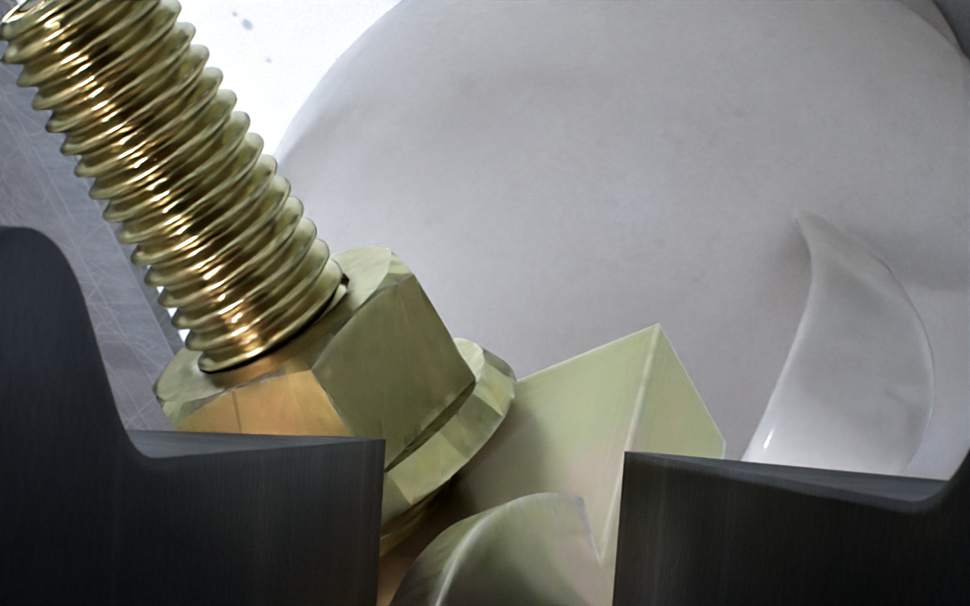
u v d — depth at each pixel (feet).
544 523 0.405
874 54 1.093
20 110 1.589
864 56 1.088
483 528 0.380
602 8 1.085
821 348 0.892
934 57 1.127
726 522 0.320
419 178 1.064
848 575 0.255
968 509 0.215
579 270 1.020
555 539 0.407
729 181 1.028
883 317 0.931
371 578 0.402
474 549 0.374
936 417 1.052
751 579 0.302
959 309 1.060
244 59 1.506
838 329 0.902
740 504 0.311
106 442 0.214
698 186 1.026
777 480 0.291
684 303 1.014
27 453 0.189
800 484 0.279
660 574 0.366
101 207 1.634
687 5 1.083
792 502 0.283
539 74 1.063
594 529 0.436
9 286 0.180
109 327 1.724
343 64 1.175
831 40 1.086
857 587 0.252
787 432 0.881
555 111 1.049
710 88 1.050
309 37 1.475
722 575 0.320
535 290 1.024
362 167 1.091
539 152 1.041
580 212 1.027
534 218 1.031
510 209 1.036
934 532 0.225
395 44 1.136
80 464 0.205
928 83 1.103
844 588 0.257
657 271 1.016
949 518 0.221
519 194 1.036
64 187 1.630
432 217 1.052
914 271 1.047
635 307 1.014
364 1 1.440
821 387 0.884
